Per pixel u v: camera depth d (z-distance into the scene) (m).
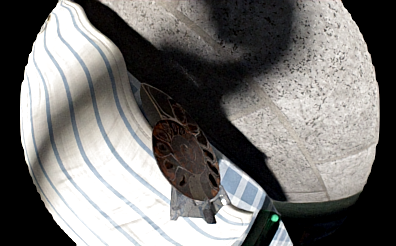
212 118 0.348
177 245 0.117
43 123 0.085
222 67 0.229
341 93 0.137
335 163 0.222
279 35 0.145
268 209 0.199
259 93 0.229
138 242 0.099
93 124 0.120
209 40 0.204
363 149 0.144
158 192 0.132
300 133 0.236
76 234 0.061
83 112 0.117
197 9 0.172
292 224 1.002
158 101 0.135
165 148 0.101
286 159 0.313
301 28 0.122
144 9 0.205
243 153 0.395
